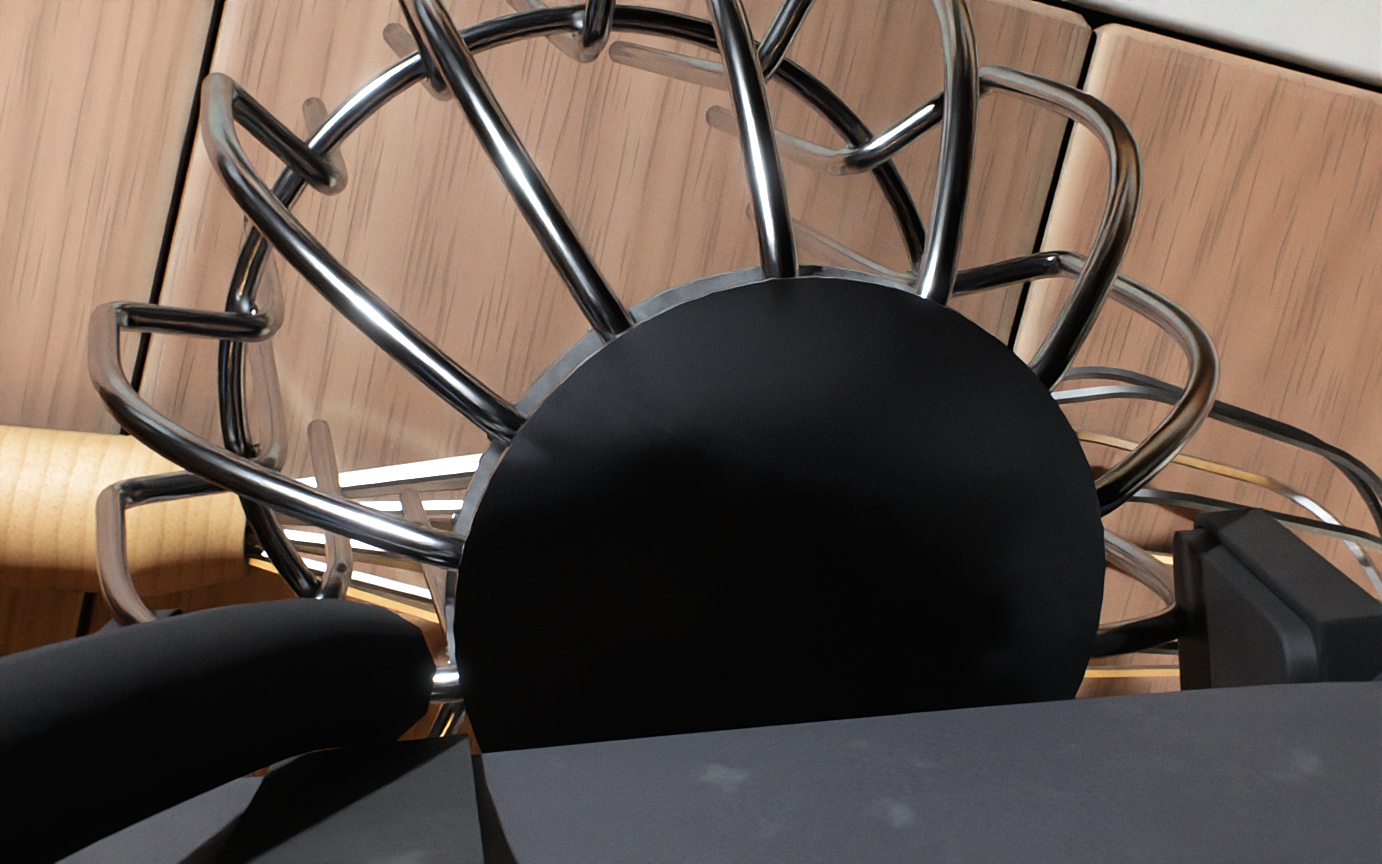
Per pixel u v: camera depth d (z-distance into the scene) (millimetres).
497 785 117
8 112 313
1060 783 106
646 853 100
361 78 319
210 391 324
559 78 323
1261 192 341
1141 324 342
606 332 159
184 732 97
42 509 295
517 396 330
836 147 331
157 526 297
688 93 326
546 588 162
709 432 161
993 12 331
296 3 316
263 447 223
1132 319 341
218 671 103
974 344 165
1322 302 345
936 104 225
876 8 328
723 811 105
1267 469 348
